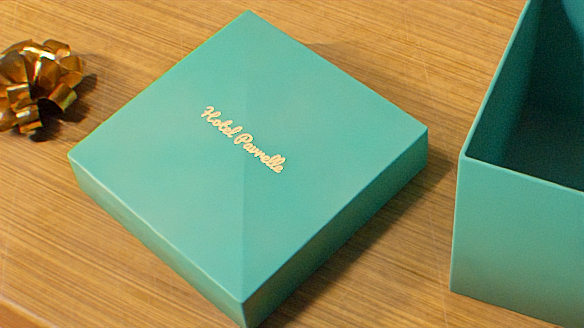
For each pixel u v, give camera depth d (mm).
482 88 543
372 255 483
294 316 464
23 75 517
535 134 524
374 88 539
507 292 459
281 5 570
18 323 470
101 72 538
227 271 442
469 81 545
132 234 482
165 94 495
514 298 461
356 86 503
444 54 555
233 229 454
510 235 422
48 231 481
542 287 446
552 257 425
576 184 508
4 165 501
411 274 479
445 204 501
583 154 519
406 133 488
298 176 471
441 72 548
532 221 409
